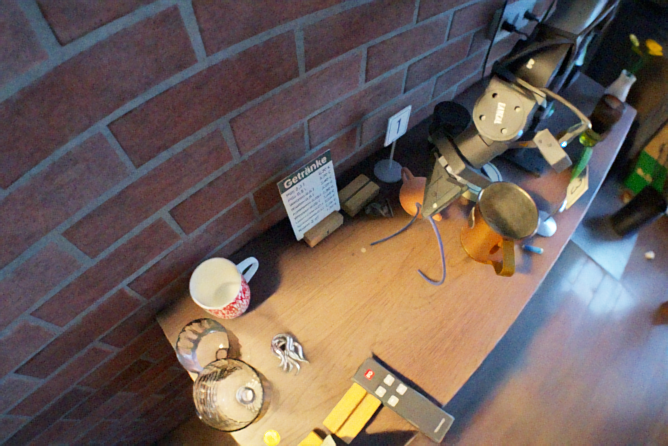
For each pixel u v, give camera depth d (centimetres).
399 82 61.5
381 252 61.1
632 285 141.2
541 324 134.0
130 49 25.3
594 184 69.7
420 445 110.8
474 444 109.7
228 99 37.4
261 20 32.9
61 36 20.1
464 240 60.0
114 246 39.2
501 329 53.0
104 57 24.0
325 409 47.1
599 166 72.9
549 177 70.6
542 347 128.5
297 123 49.9
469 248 59.0
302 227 59.6
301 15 35.9
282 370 49.0
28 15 17.4
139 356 60.6
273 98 42.6
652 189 139.4
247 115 41.4
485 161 42.4
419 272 58.4
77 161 28.3
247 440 44.3
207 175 43.6
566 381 119.8
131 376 63.5
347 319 54.7
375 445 44.1
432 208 47.4
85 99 25.1
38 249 30.4
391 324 54.1
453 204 66.5
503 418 114.2
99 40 22.9
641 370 118.3
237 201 52.4
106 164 31.1
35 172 25.5
